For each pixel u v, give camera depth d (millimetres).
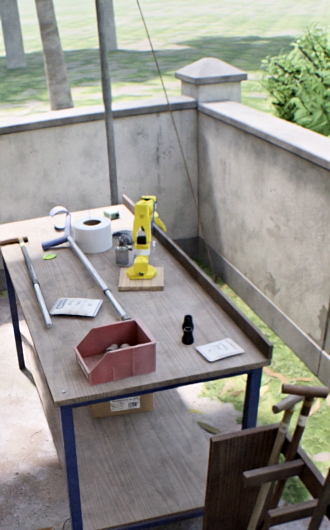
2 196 3845
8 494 2631
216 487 1772
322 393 1459
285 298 3127
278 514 1429
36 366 2994
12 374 3369
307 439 2614
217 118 3389
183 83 3764
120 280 2265
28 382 3285
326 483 1173
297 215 2818
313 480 1514
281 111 6209
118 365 1761
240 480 1769
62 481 2646
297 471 1560
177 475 2263
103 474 2328
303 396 1570
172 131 3718
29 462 2775
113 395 1763
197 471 2263
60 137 3672
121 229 2719
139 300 2159
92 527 2125
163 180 3899
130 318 1995
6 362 3476
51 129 3638
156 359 1847
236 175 3369
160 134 3722
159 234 2525
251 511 1855
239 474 1754
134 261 2256
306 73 5625
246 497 1815
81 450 2457
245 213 3373
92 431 2541
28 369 3386
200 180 3903
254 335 1822
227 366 1766
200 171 3867
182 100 3617
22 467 2755
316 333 2882
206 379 1801
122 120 3650
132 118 3648
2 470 2758
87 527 2128
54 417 2653
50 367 1893
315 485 1507
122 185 3890
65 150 3722
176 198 3978
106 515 2160
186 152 3805
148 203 2243
